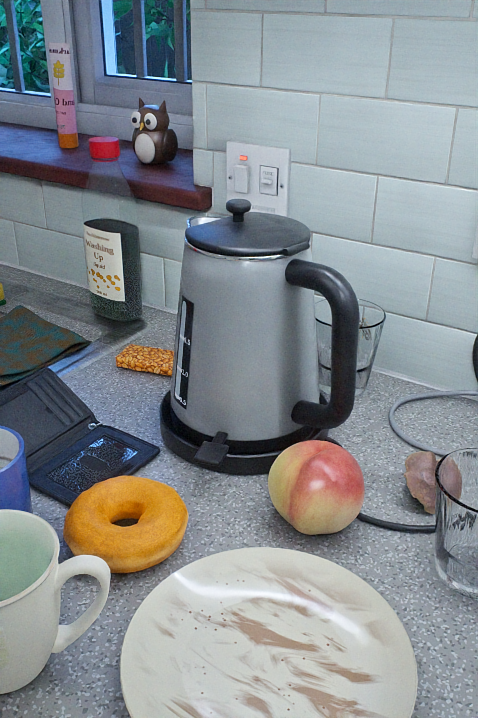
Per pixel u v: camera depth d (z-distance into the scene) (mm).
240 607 536
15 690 479
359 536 615
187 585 542
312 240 858
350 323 601
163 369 854
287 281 635
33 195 1089
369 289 840
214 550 598
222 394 668
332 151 797
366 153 776
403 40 709
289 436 696
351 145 782
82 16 1135
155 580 567
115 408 794
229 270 623
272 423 680
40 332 932
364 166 783
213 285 634
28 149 1099
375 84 742
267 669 488
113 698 474
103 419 774
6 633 430
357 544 606
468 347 801
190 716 454
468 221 745
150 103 1130
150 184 924
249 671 487
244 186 859
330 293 600
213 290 635
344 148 787
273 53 789
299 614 531
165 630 509
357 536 615
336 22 738
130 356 873
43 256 1132
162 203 926
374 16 717
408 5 694
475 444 739
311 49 764
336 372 625
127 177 950
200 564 557
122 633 521
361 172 790
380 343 860
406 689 461
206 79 847
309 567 558
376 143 766
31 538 489
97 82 1173
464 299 781
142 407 797
